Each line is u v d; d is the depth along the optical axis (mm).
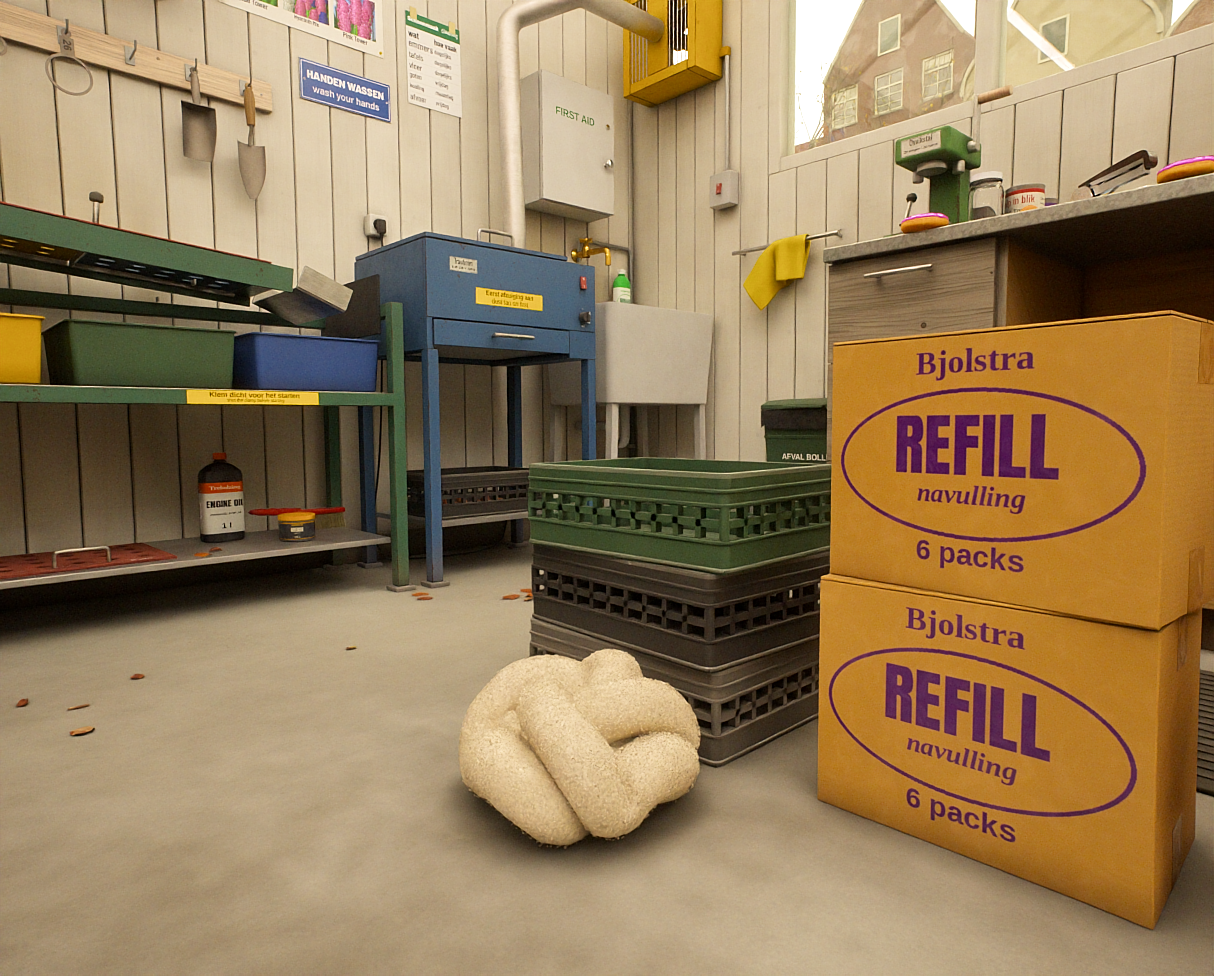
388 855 818
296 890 758
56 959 670
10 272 1907
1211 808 913
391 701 1271
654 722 888
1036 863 761
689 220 3101
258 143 2281
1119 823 709
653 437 3308
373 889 758
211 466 2028
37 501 1960
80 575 1637
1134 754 698
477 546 2858
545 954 664
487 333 2235
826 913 717
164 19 2107
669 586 1048
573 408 3156
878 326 1927
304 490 2434
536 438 3034
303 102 2364
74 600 2013
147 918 720
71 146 1978
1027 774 761
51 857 825
